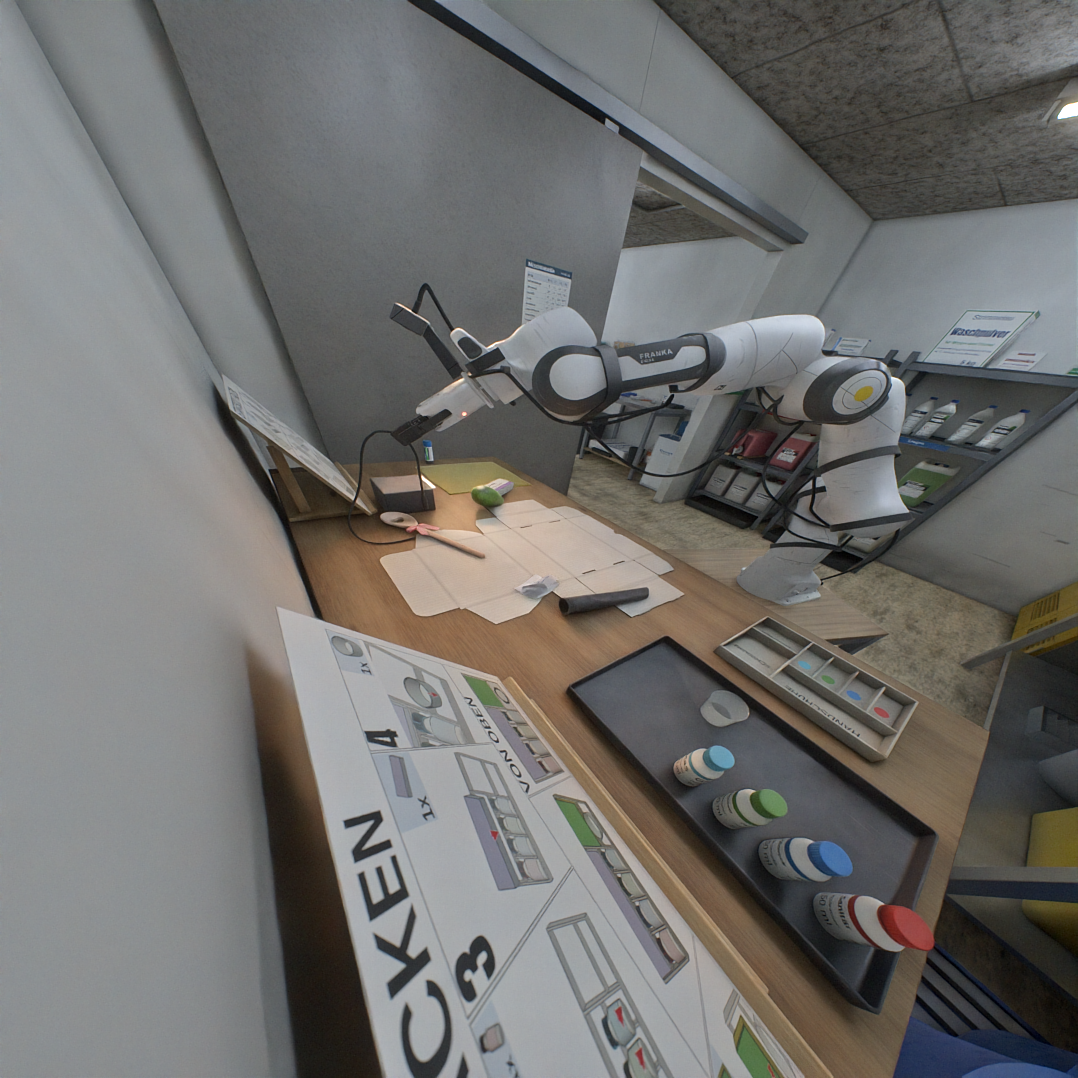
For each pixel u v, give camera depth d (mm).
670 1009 165
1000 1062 308
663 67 1079
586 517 918
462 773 193
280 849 125
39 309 145
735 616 631
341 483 774
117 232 453
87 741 74
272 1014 86
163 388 288
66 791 65
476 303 1225
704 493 3121
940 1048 341
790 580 828
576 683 440
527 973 121
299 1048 89
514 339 479
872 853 331
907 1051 343
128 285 354
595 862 228
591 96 1002
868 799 374
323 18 719
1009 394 1892
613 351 420
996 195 1618
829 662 533
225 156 771
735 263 2613
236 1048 73
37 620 76
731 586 912
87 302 208
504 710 343
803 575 827
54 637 78
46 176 254
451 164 958
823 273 2112
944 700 1494
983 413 1824
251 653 191
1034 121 1183
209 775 107
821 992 253
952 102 1156
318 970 113
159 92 708
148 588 124
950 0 865
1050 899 609
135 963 62
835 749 425
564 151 1062
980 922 715
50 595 82
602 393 442
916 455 2260
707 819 338
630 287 3322
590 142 1079
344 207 913
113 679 88
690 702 453
